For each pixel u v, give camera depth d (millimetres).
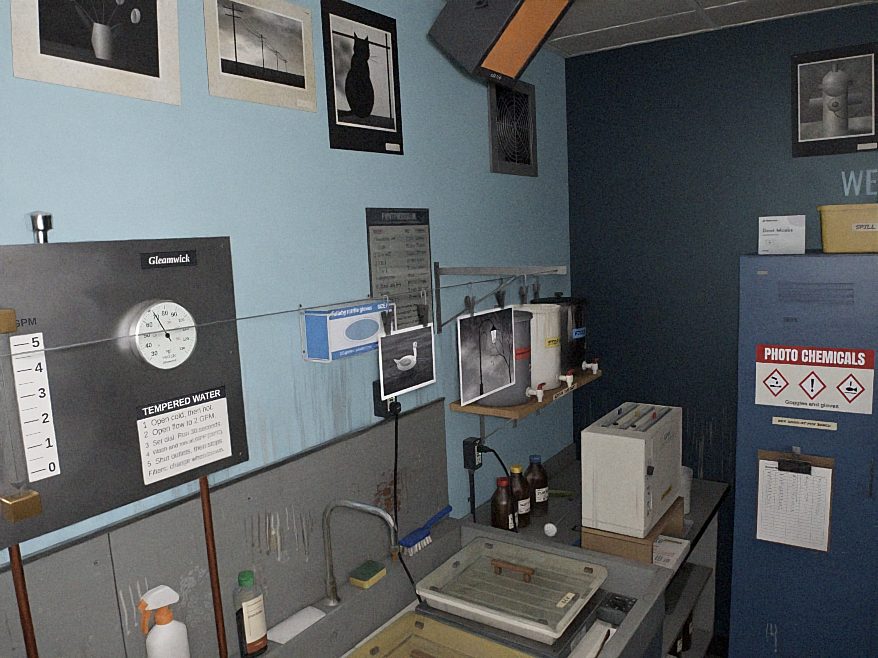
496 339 1615
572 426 3063
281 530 1607
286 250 1603
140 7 1260
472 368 1529
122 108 1245
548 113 2740
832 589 2099
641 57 2668
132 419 1198
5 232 1084
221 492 1458
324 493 1726
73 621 1188
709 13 2307
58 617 1165
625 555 1915
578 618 1708
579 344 2511
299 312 1641
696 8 2238
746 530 2236
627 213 2791
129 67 1249
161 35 1301
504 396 2126
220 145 1434
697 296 2673
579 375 2528
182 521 1377
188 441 1297
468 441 2278
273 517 1585
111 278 1155
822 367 2038
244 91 1477
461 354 1489
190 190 1377
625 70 2712
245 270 1504
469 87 2240
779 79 2394
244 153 1488
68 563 1179
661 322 2771
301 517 1661
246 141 1491
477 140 2294
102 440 1152
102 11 1198
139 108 1273
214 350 1341
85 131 1188
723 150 2541
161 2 1296
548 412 2845
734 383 2634
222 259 1349
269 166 1549
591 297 2934
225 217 1453
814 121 2347
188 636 1395
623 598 1794
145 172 1291
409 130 1979
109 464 1164
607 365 2933
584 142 2856
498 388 1632
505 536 2055
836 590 2092
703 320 2672
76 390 1111
